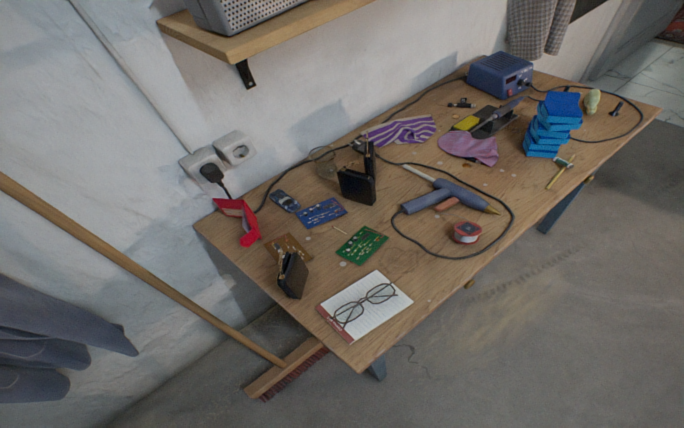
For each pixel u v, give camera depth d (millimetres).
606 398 1205
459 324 1406
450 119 1045
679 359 1255
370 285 742
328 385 1316
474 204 822
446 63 1148
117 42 551
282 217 883
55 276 755
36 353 732
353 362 660
